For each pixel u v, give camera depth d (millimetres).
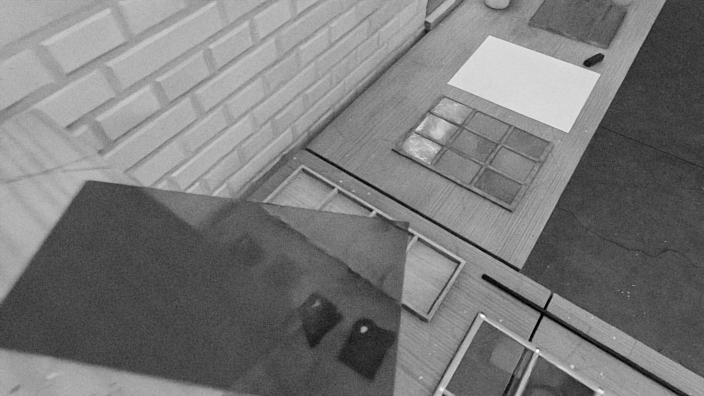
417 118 1128
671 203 1976
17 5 453
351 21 1005
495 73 1236
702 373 1524
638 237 1869
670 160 2136
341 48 1026
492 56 1286
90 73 555
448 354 738
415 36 1361
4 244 362
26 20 466
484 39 1342
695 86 2477
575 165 1020
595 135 2251
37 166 415
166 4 593
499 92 1185
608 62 1260
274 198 941
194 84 703
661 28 2842
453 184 991
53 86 525
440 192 977
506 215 936
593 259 1807
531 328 763
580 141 1067
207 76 718
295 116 1005
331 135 1095
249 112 863
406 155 1039
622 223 1914
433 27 1391
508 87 1197
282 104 938
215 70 731
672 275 1756
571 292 1719
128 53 583
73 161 418
